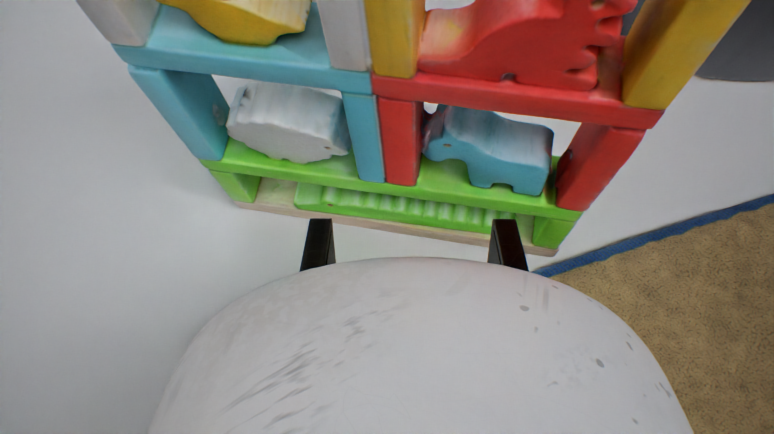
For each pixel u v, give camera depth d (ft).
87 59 0.971
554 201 0.650
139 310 0.805
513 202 0.655
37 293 0.823
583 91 0.451
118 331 0.796
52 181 0.889
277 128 0.605
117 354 0.784
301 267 0.323
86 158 0.900
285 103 0.604
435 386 0.197
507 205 0.664
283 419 0.195
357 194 0.773
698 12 0.344
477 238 0.782
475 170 0.624
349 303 0.233
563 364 0.213
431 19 0.463
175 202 0.864
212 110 0.648
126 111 0.928
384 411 0.190
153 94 0.560
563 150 0.859
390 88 0.482
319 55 0.480
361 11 0.403
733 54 0.819
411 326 0.218
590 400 0.204
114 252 0.839
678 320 0.736
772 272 0.752
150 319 0.800
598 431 0.194
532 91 0.455
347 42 0.438
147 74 0.528
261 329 0.236
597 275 0.763
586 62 0.417
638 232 0.806
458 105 0.486
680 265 0.761
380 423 0.187
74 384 0.773
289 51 0.483
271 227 0.840
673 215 0.812
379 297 0.233
